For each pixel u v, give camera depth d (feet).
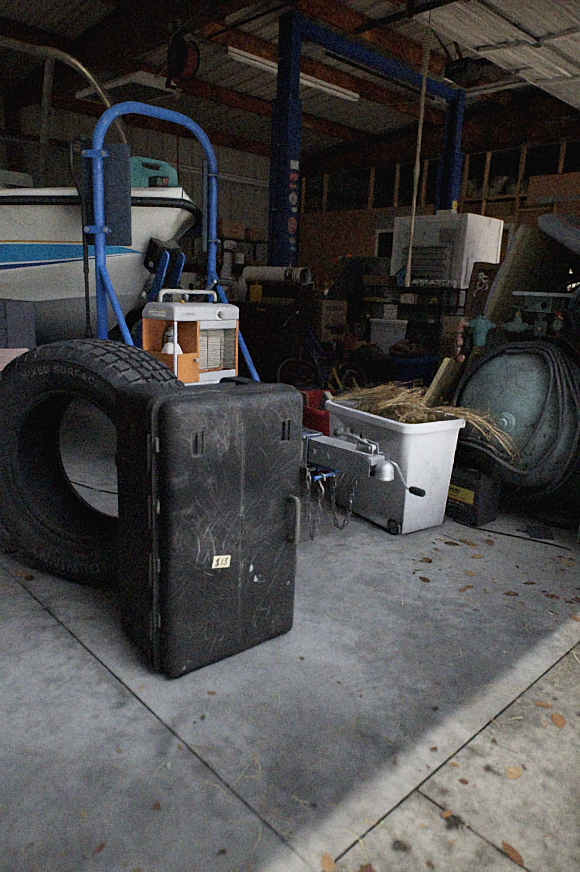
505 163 43.807
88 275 10.467
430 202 37.043
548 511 9.058
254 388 5.135
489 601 6.607
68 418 14.215
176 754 4.285
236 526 5.080
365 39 24.247
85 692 4.883
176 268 9.915
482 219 19.112
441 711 4.842
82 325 11.599
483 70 29.076
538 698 5.050
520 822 3.855
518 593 6.812
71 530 7.305
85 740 4.378
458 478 8.784
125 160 8.985
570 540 8.362
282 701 4.878
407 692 5.053
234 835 3.677
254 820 3.778
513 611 6.420
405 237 20.269
